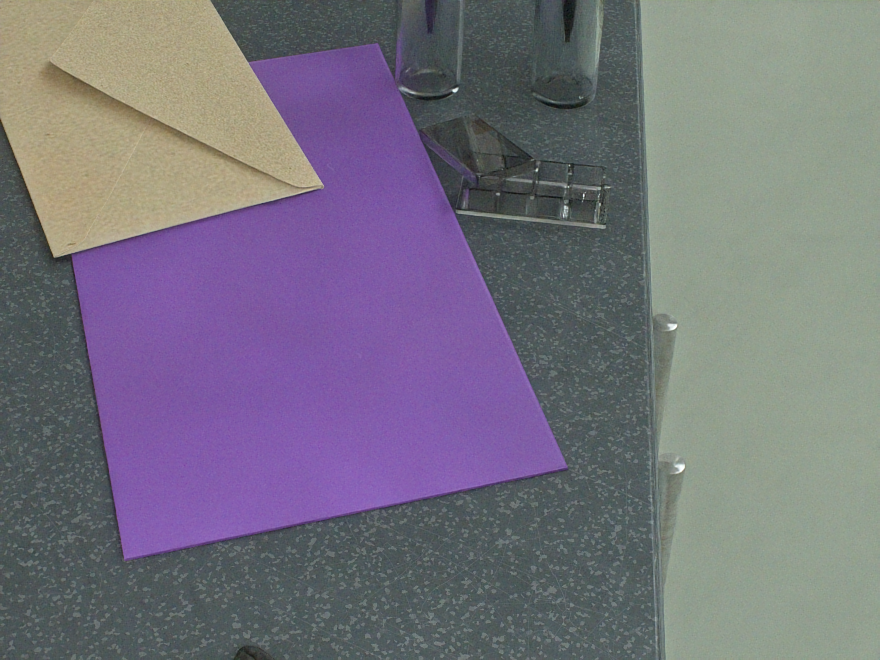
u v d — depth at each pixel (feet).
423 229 2.079
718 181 6.925
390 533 1.720
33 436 1.816
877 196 6.861
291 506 1.740
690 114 7.276
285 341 1.926
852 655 5.161
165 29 2.385
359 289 1.994
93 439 1.814
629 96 2.304
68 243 2.034
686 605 5.297
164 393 1.861
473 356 1.911
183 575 1.677
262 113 2.238
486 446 1.807
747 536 5.510
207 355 1.907
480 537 1.718
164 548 1.697
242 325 1.945
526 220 2.099
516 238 2.074
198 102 2.248
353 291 1.991
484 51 2.383
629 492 1.765
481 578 1.678
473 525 1.729
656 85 7.437
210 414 1.838
